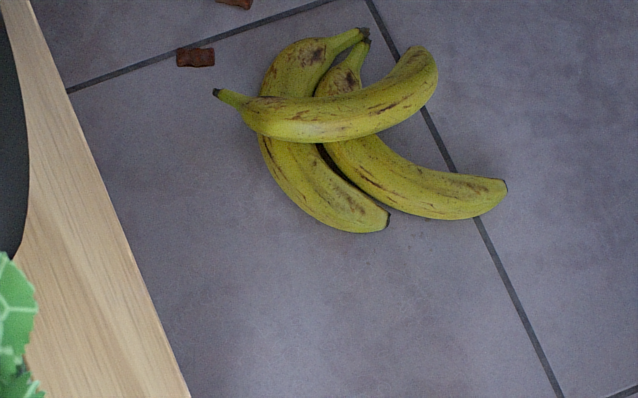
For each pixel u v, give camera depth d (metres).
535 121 1.112
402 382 1.061
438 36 1.130
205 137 1.109
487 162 1.103
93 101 1.118
